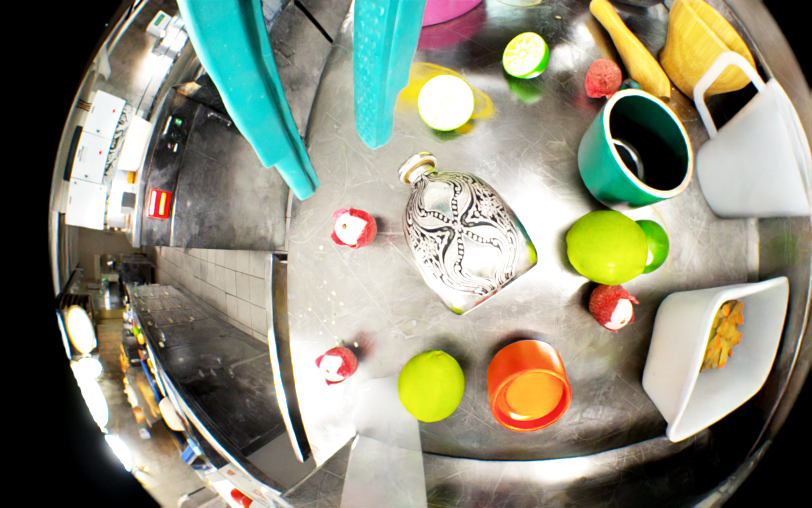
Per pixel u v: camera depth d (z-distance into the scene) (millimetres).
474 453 188
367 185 238
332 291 236
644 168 171
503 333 198
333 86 266
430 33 243
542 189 202
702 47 87
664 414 97
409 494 127
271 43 763
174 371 533
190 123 590
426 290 216
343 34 278
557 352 168
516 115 212
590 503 83
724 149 147
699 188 160
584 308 184
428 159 197
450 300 170
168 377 448
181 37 573
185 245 637
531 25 216
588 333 181
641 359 163
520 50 190
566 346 184
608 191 152
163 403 415
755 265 115
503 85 217
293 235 255
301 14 868
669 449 100
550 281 194
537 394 142
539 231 199
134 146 456
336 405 227
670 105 172
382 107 82
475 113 221
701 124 159
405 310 218
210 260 1597
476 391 197
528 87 211
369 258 231
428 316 213
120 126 700
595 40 197
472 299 166
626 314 140
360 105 88
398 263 224
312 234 249
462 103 201
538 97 208
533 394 143
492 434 188
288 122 53
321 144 258
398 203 229
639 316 170
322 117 263
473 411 195
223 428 420
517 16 221
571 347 183
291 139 59
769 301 70
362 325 226
